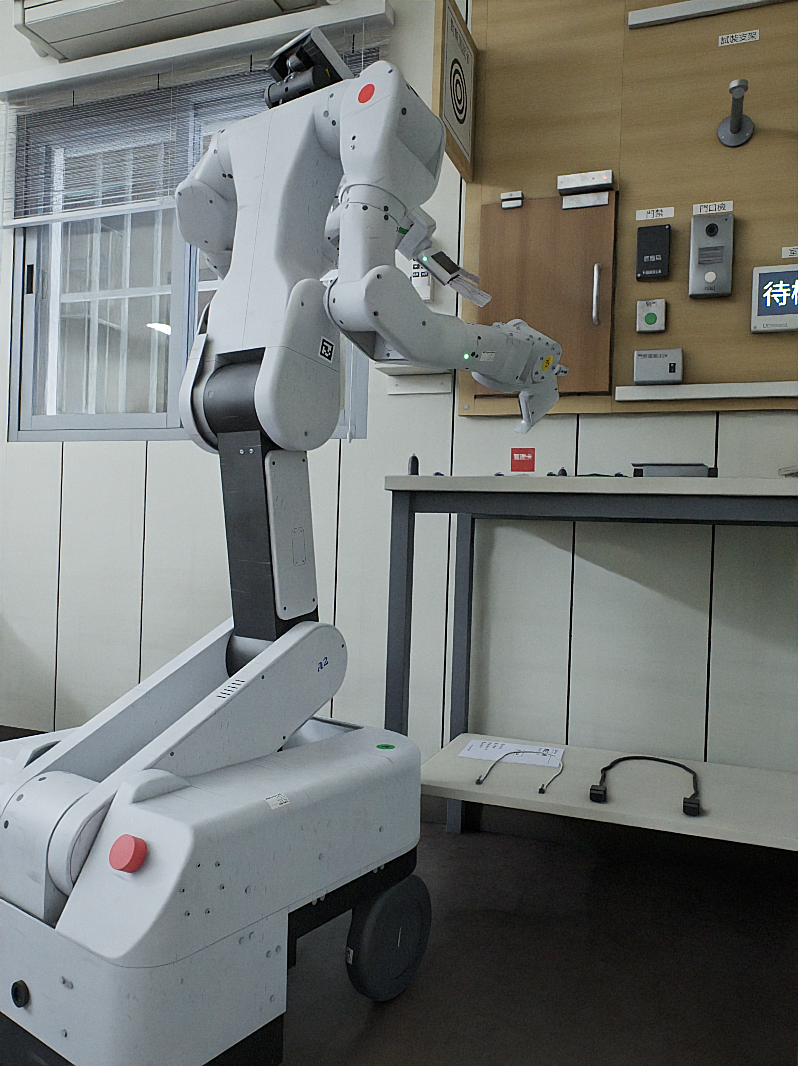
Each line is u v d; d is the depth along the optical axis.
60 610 2.423
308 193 1.292
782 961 1.393
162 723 1.243
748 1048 1.150
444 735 2.001
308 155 1.265
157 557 2.302
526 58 1.909
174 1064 0.880
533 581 1.926
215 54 2.200
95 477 2.380
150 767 1.040
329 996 1.244
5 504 2.500
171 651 2.284
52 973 0.934
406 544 1.520
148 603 2.312
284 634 1.283
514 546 1.943
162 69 2.281
